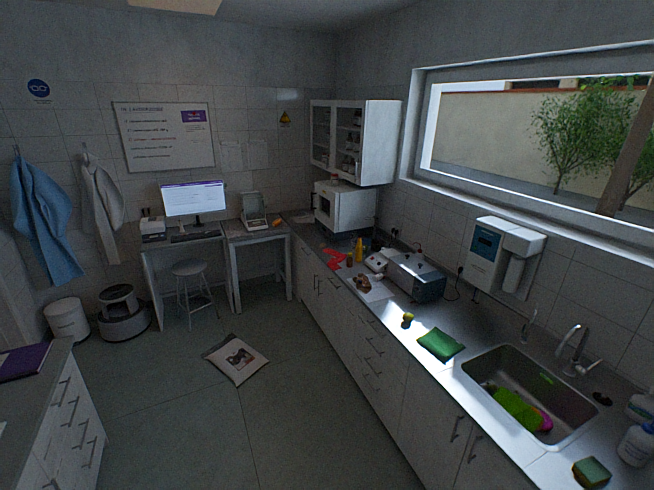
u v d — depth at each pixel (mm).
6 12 2049
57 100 2315
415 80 2200
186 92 2648
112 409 2177
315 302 2855
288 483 1769
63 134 2403
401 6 2111
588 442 1138
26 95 2234
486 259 1678
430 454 1579
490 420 1212
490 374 1636
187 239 2700
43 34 2160
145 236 2626
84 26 2232
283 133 3137
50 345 1540
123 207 2732
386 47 2380
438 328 1678
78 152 2485
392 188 2582
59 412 1421
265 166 3185
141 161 2687
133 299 2816
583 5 1247
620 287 1277
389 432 1942
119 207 2722
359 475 1811
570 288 1452
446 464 1474
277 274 3658
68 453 1438
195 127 2767
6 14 2052
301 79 3019
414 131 2362
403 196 2467
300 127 3190
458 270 2017
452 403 1368
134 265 2996
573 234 1451
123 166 2652
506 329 1699
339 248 2606
